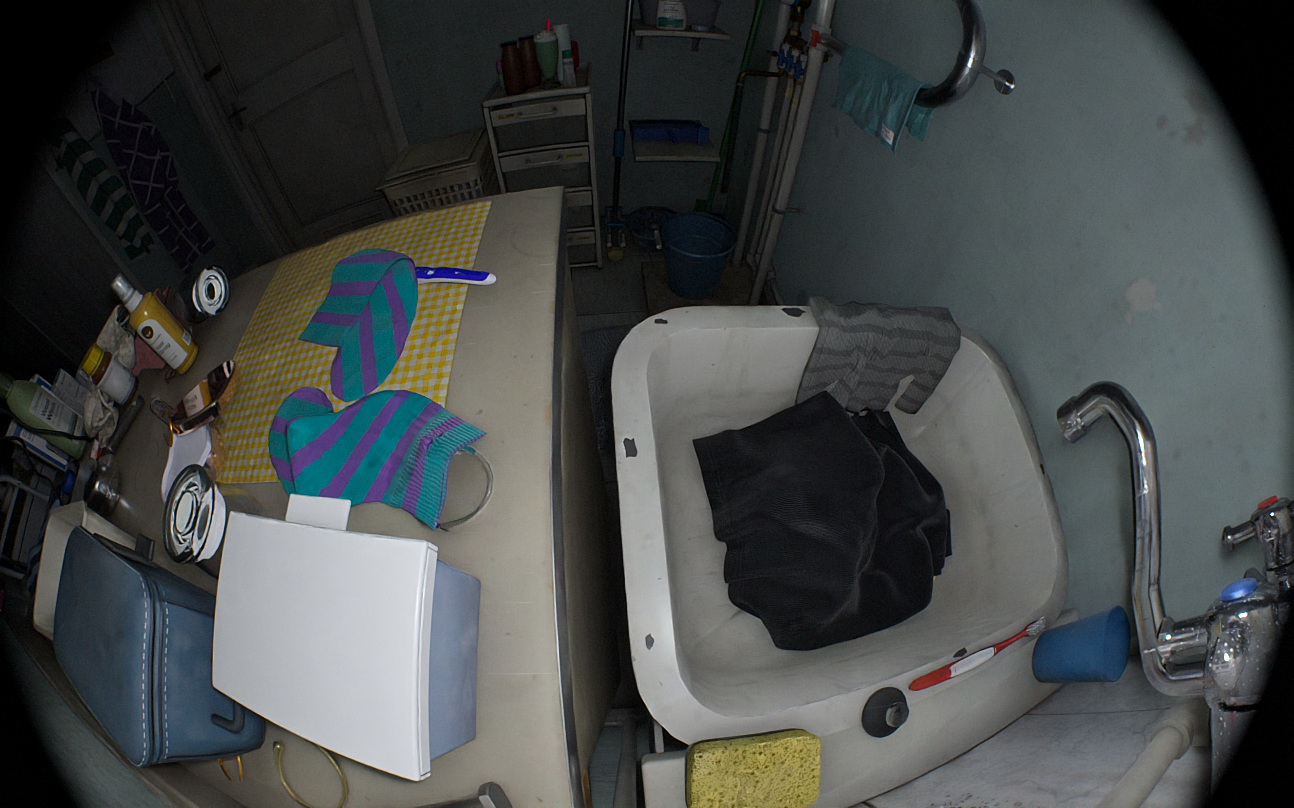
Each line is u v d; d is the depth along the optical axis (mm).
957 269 493
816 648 413
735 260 1476
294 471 222
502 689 196
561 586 244
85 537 95
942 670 251
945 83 298
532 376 282
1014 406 375
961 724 233
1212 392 105
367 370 282
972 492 443
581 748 242
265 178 1126
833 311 415
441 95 1068
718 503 498
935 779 202
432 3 718
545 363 286
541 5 828
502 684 197
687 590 452
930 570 427
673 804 226
